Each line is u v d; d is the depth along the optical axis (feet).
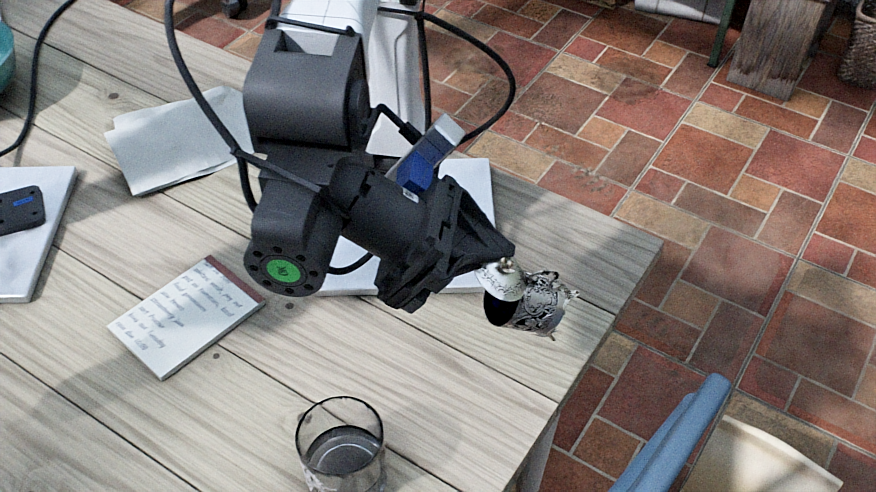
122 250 3.395
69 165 3.729
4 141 3.836
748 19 7.659
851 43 7.860
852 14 8.922
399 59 2.640
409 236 2.044
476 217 2.274
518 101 7.995
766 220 6.965
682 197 7.139
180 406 2.917
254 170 3.707
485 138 7.643
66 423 2.873
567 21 8.879
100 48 4.311
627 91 8.085
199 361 3.040
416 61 2.773
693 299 6.412
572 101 7.994
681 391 5.872
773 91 7.994
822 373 5.969
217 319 3.128
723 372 5.976
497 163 7.422
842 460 5.522
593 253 3.383
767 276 6.562
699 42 8.626
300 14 1.871
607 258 3.365
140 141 3.596
